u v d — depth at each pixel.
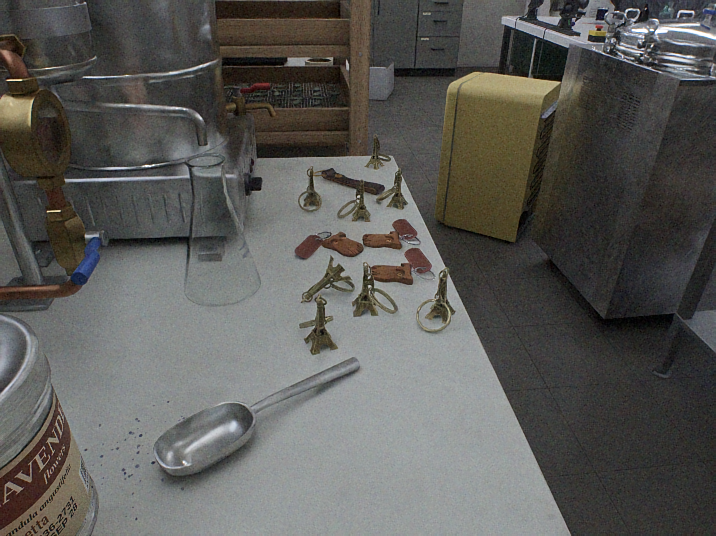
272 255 0.625
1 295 0.417
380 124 4.265
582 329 1.966
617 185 1.733
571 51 1.951
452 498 0.349
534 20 3.311
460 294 2.157
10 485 0.254
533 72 5.701
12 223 0.493
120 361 0.460
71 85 0.555
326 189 0.800
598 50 1.825
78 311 0.522
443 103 4.905
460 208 2.587
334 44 0.913
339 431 0.397
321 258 0.621
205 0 0.594
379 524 0.332
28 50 0.388
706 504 1.330
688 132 1.510
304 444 0.386
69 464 0.298
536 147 2.328
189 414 0.409
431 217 2.779
